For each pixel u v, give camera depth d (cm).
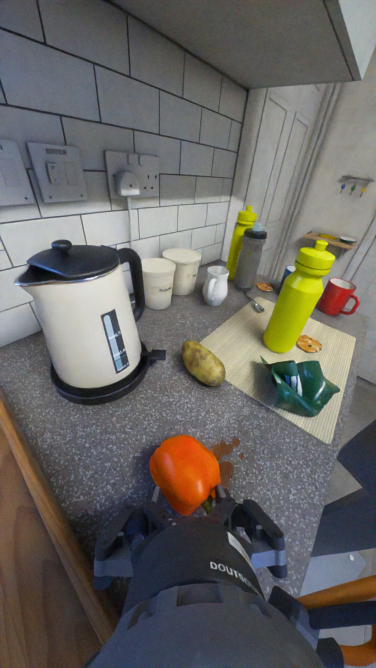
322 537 67.5
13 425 27.2
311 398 38.1
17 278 23.4
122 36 33.9
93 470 27.6
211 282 54.9
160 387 39.1
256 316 60.2
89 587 17.0
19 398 34.5
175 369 42.8
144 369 39.3
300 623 6.7
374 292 139.7
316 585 78.5
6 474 25.4
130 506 18.6
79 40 30.4
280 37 35.6
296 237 155.3
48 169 34.2
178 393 38.4
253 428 34.4
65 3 27.6
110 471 27.8
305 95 92.5
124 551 14.2
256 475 29.0
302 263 36.6
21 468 23.2
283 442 32.9
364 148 112.0
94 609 16.1
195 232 73.6
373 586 6.7
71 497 25.1
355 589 6.9
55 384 34.8
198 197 66.6
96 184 42.4
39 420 32.1
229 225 86.8
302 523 25.1
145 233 57.7
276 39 36.3
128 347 34.4
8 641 16.3
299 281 38.3
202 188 66.0
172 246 68.2
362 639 69.5
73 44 30.2
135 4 31.3
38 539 21.3
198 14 32.3
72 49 30.4
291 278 39.6
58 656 16.0
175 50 41.1
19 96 28.7
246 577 9.4
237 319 58.1
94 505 24.8
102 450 29.7
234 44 39.3
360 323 63.2
